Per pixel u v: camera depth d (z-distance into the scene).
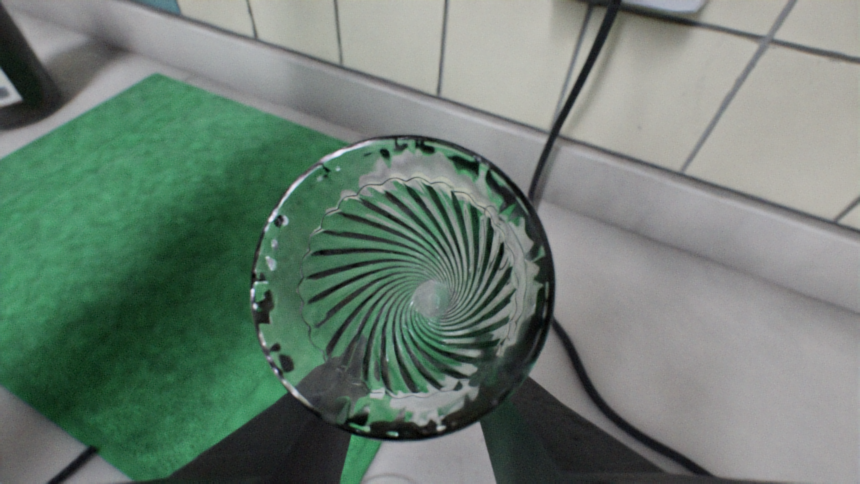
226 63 0.466
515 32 0.312
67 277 0.318
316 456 0.086
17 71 0.406
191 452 0.247
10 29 0.396
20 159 0.397
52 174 0.386
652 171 0.333
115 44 0.538
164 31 0.478
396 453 0.254
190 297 0.312
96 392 0.266
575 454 0.072
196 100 0.467
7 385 0.267
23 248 0.333
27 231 0.344
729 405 0.280
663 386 0.287
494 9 0.308
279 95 0.462
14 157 0.398
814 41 0.241
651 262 0.353
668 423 0.272
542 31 0.303
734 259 0.344
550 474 0.071
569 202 0.381
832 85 0.250
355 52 0.388
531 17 0.301
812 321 0.323
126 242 0.341
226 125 0.441
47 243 0.337
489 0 0.306
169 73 0.506
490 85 0.350
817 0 0.229
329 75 0.410
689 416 0.275
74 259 0.329
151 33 0.491
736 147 0.296
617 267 0.349
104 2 0.492
